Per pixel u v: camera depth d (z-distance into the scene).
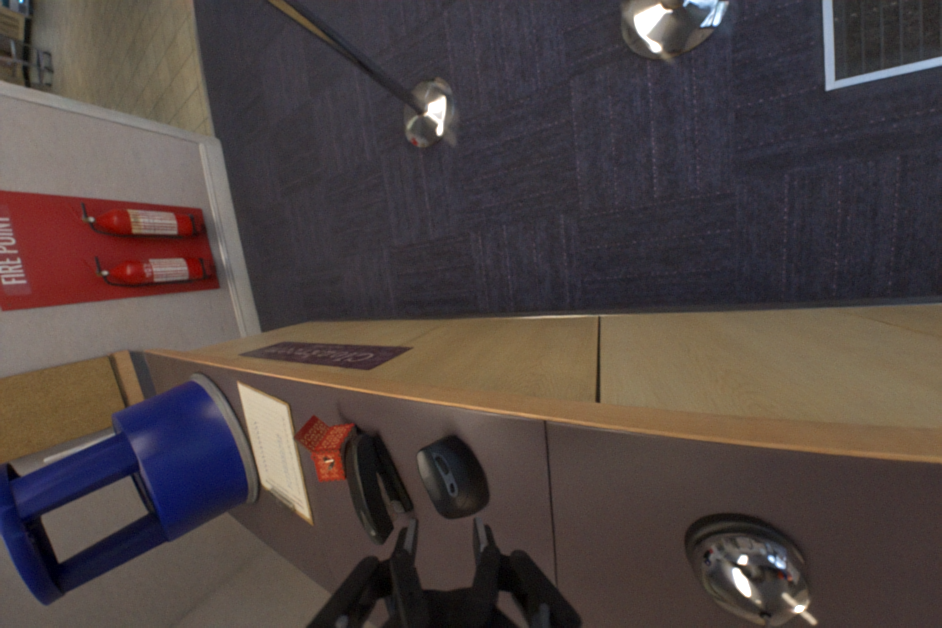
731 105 0.776
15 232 1.231
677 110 0.837
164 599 1.634
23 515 0.388
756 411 0.295
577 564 0.289
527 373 0.492
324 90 1.488
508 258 1.187
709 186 0.838
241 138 1.945
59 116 1.367
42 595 0.389
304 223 1.776
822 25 0.654
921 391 0.274
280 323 2.149
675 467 0.227
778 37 0.699
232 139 2.004
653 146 0.884
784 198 0.762
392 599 0.147
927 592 0.161
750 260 0.825
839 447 0.178
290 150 1.711
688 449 0.220
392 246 1.469
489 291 1.258
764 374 0.372
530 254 1.141
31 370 1.268
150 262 1.622
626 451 0.243
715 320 0.663
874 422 0.245
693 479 0.222
